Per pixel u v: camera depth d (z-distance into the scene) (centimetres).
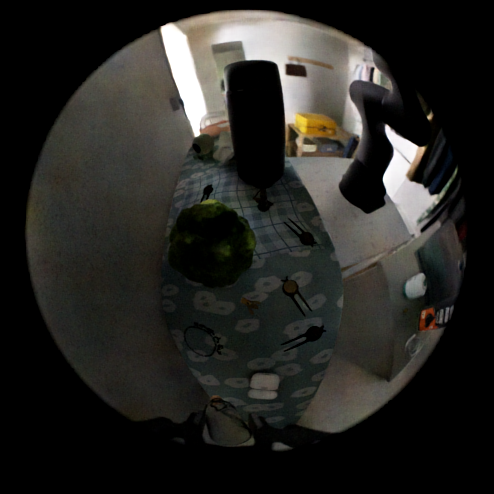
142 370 12.5
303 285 22.6
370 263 50.1
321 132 133.4
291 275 23.8
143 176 30.6
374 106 12.1
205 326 21.0
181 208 35.5
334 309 19.3
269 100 16.4
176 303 23.5
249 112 18.4
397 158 79.2
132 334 16.2
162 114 37.0
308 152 168.4
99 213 15.9
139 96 20.0
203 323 21.3
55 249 5.2
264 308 21.7
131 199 25.9
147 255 29.7
